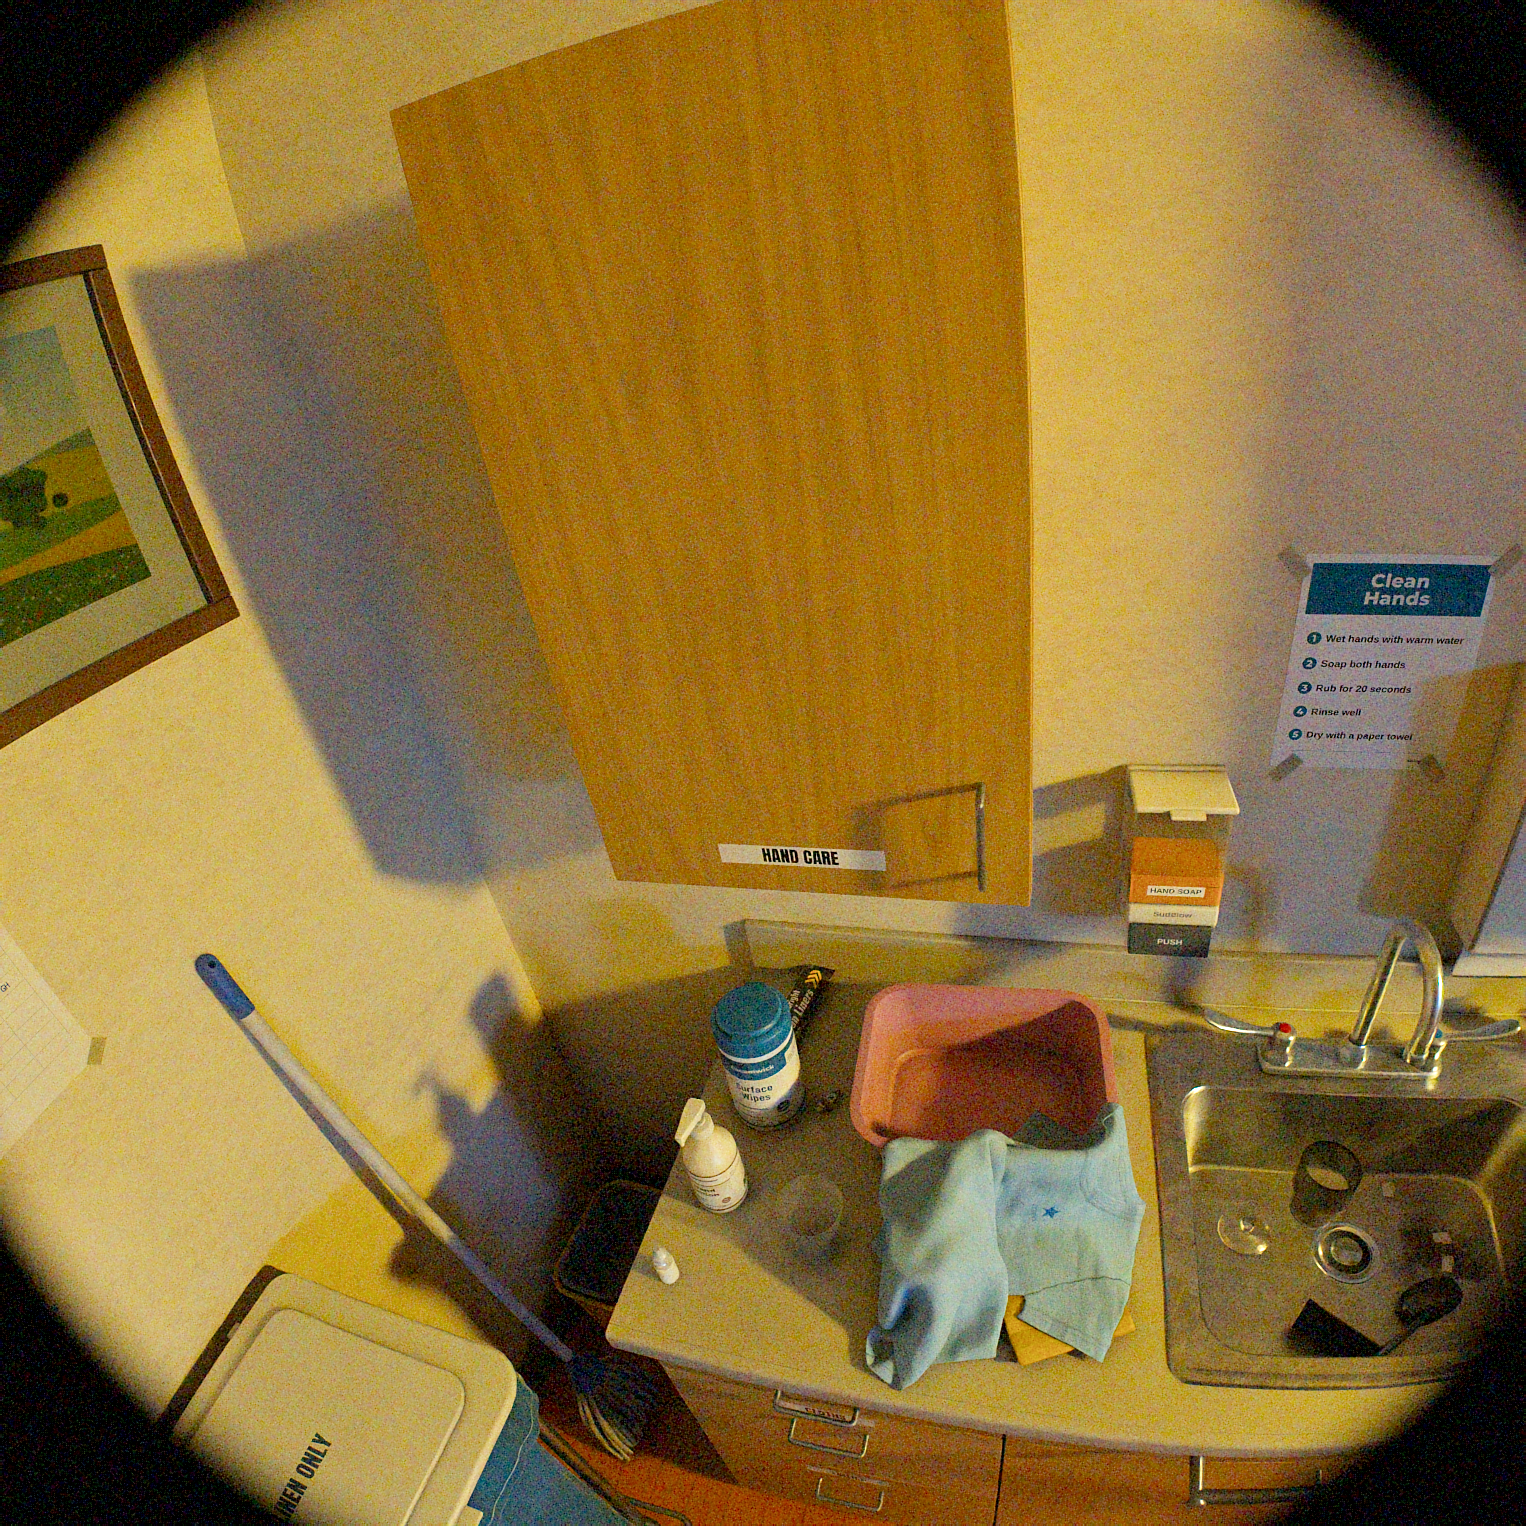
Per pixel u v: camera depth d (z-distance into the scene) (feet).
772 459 2.044
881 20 1.484
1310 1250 3.238
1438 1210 3.224
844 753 2.455
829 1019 4.200
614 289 1.919
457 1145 4.648
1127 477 2.816
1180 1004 3.915
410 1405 2.657
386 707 4.162
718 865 2.844
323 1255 3.635
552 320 1.997
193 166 2.863
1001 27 1.438
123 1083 2.761
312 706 3.702
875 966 4.345
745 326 1.890
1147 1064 3.654
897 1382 2.661
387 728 4.170
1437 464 2.491
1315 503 2.678
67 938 2.593
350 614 3.915
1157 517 2.858
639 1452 4.825
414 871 4.364
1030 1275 2.859
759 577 2.224
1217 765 3.274
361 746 3.999
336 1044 3.809
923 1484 3.480
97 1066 2.667
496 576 3.747
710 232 1.796
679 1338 2.908
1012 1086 3.671
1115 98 2.224
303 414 3.554
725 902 4.481
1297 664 2.982
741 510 2.137
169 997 2.978
